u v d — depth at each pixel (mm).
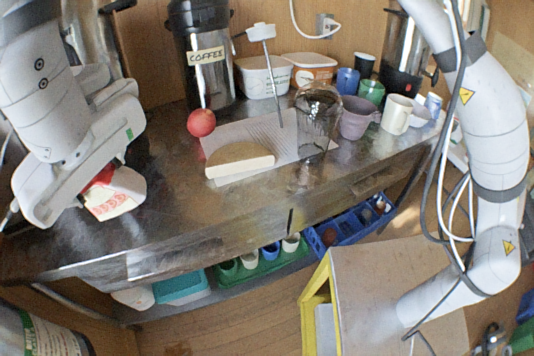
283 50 751
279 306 986
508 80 76
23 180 118
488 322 553
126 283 377
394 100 515
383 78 670
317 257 934
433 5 105
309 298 827
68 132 123
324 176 412
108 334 622
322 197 441
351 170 422
